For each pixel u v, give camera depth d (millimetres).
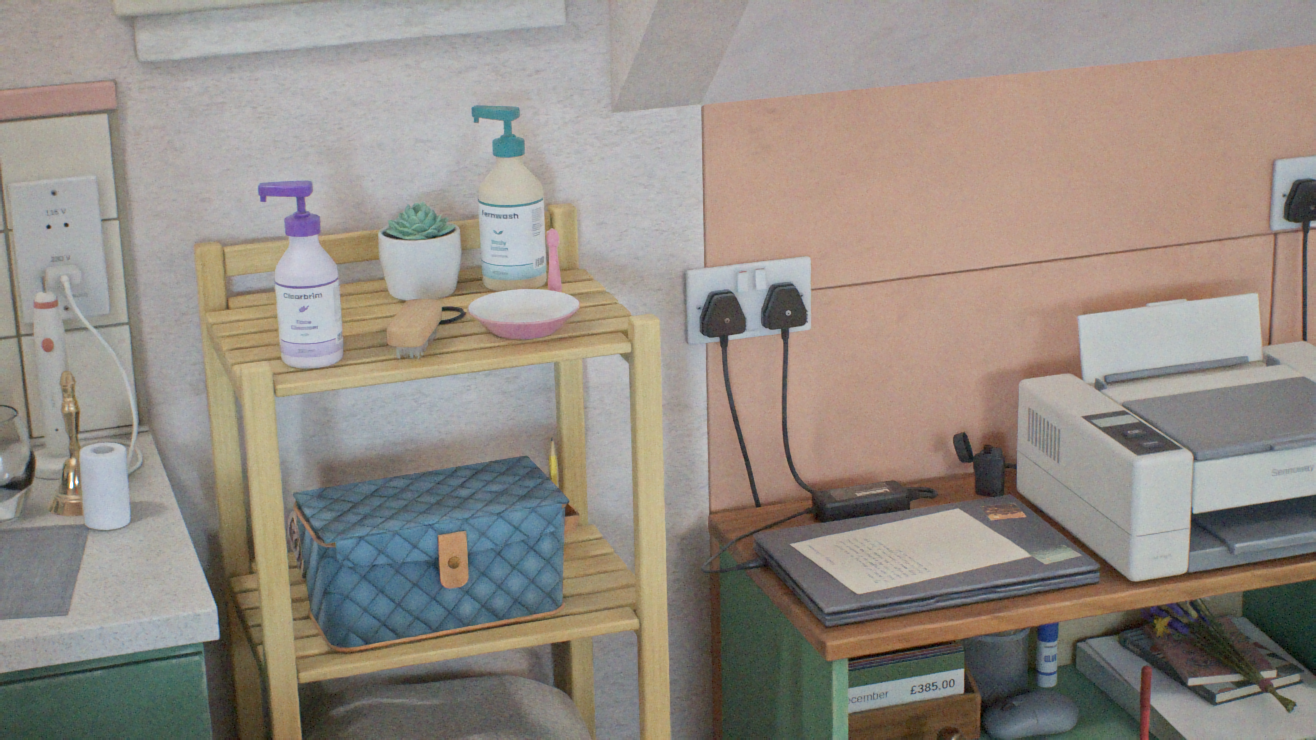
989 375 2949
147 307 2600
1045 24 2737
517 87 2653
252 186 2595
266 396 2316
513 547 2479
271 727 2427
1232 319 2891
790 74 2708
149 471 2517
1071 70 2858
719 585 2921
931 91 2810
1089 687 3006
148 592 2228
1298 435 2643
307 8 2539
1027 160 2876
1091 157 2901
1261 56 2932
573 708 2765
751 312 2812
